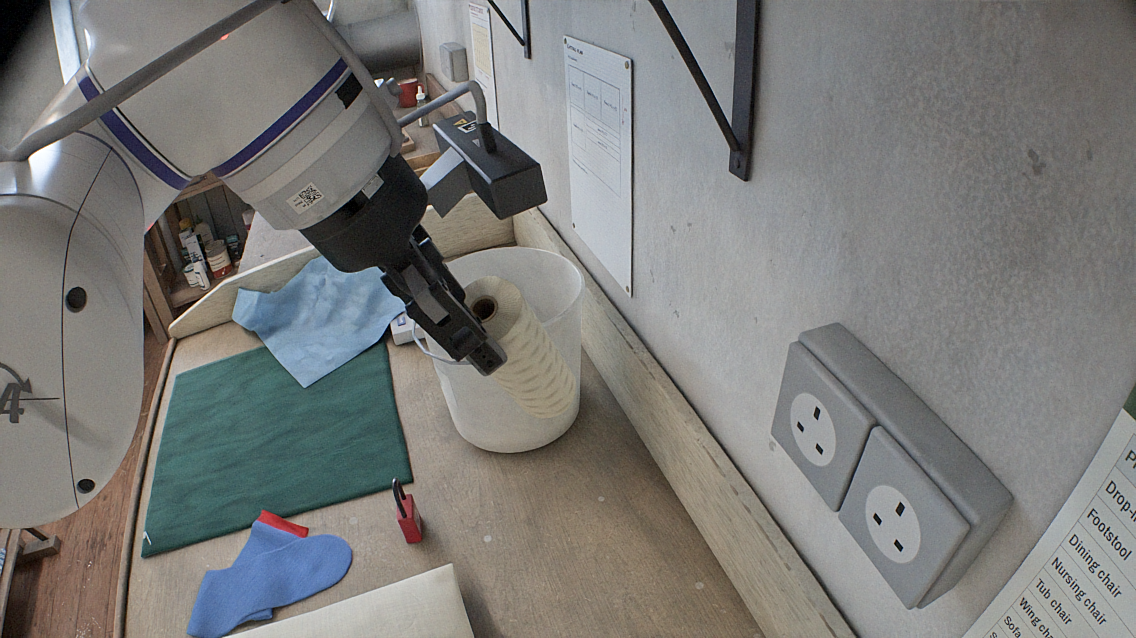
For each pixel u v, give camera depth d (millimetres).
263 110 229
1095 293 200
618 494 731
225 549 661
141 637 550
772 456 534
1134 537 194
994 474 288
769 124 397
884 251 332
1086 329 210
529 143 1009
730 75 417
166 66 127
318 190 274
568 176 859
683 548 670
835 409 353
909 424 318
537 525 699
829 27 302
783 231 426
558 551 672
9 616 1254
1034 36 179
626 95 590
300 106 240
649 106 558
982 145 236
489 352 403
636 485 740
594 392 868
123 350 121
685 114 501
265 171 253
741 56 386
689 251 578
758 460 561
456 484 747
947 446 304
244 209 2689
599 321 827
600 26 598
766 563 540
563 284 788
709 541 662
